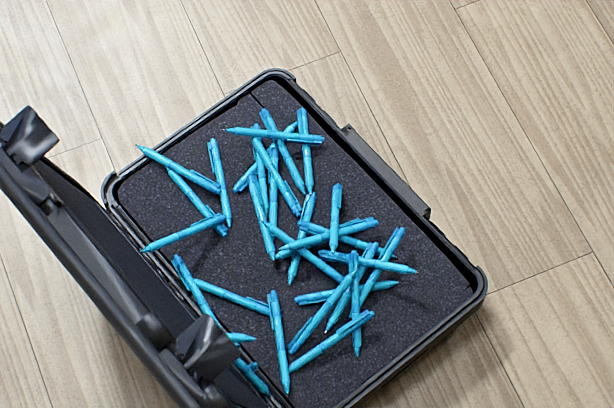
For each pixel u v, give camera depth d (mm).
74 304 1706
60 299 1709
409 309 1616
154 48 1884
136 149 1809
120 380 1658
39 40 1892
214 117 1753
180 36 1893
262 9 1912
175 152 1721
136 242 1656
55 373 1663
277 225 1671
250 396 1457
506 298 1701
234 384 1420
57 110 1839
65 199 1405
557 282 1710
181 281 1631
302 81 1856
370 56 1873
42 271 1727
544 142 1805
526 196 1768
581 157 1794
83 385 1655
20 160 1350
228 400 1244
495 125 1819
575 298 1700
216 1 1920
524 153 1798
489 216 1755
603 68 1858
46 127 1352
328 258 1628
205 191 1695
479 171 1786
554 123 1819
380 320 1610
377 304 1620
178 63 1872
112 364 1667
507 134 1812
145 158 1711
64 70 1869
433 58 1870
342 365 1585
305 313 1616
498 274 1717
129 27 1901
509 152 1799
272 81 1769
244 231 1667
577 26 1891
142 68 1869
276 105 1752
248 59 1874
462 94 1842
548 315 1690
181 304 1600
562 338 1675
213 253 1654
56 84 1858
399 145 1807
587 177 1780
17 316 1699
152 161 1716
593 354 1665
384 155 1800
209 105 1840
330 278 1636
